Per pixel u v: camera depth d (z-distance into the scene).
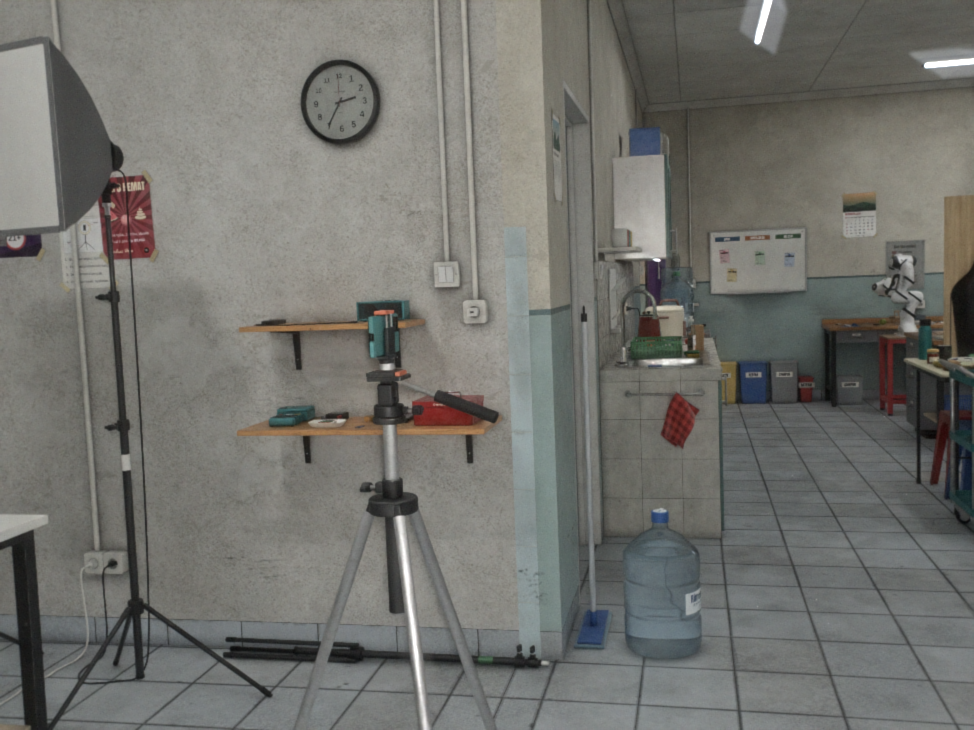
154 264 3.544
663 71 8.139
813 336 9.616
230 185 3.456
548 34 3.344
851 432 7.721
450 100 3.269
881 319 9.164
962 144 9.191
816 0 6.190
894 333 8.974
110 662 3.527
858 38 7.280
